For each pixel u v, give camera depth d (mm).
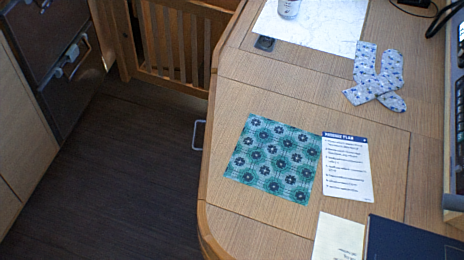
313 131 1099
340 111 1154
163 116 2084
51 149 1754
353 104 1166
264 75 1224
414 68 1290
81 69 1837
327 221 925
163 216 1738
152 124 2046
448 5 1343
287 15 1389
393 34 1393
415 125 1140
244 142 1056
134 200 1776
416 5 1498
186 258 1633
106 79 2217
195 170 1893
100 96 2137
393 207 971
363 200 975
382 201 979
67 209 1730
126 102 2125
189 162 1918
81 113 1949
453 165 972
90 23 1831
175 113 2102
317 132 1098
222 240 888
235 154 1031
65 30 1641
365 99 1179
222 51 1278
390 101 1180
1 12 1284
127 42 1975
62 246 1631
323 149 1060
